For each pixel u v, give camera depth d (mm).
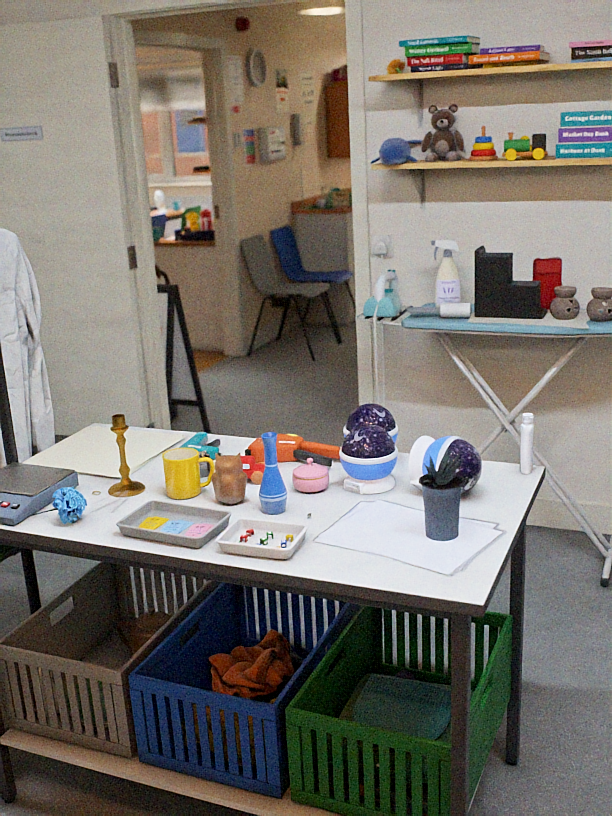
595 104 3121
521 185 3298
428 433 3731
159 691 2009
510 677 2238
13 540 1941
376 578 1656
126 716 2081
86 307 4080
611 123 2926
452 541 1774
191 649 2274
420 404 3707
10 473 2129
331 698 2103
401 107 3382
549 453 3556
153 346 4185
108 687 2075
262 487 1934
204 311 6620
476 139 3164
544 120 3201
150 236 4096
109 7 3702
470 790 1910
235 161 6197
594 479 3516
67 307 4115
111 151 3805
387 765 1826
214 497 2049
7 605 3252
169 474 2028
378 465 1995
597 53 2909
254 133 6424
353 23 3343
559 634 2895
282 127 6674
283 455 2225
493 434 3349
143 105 10580
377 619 2341
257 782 1977
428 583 1629
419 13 3257
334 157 7661
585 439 3484
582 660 2752
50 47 3759
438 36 3255
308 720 1872
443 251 3310
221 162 6100
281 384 5752
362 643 2273
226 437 2429
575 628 2922
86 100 3775
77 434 2492
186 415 5248
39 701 2177
